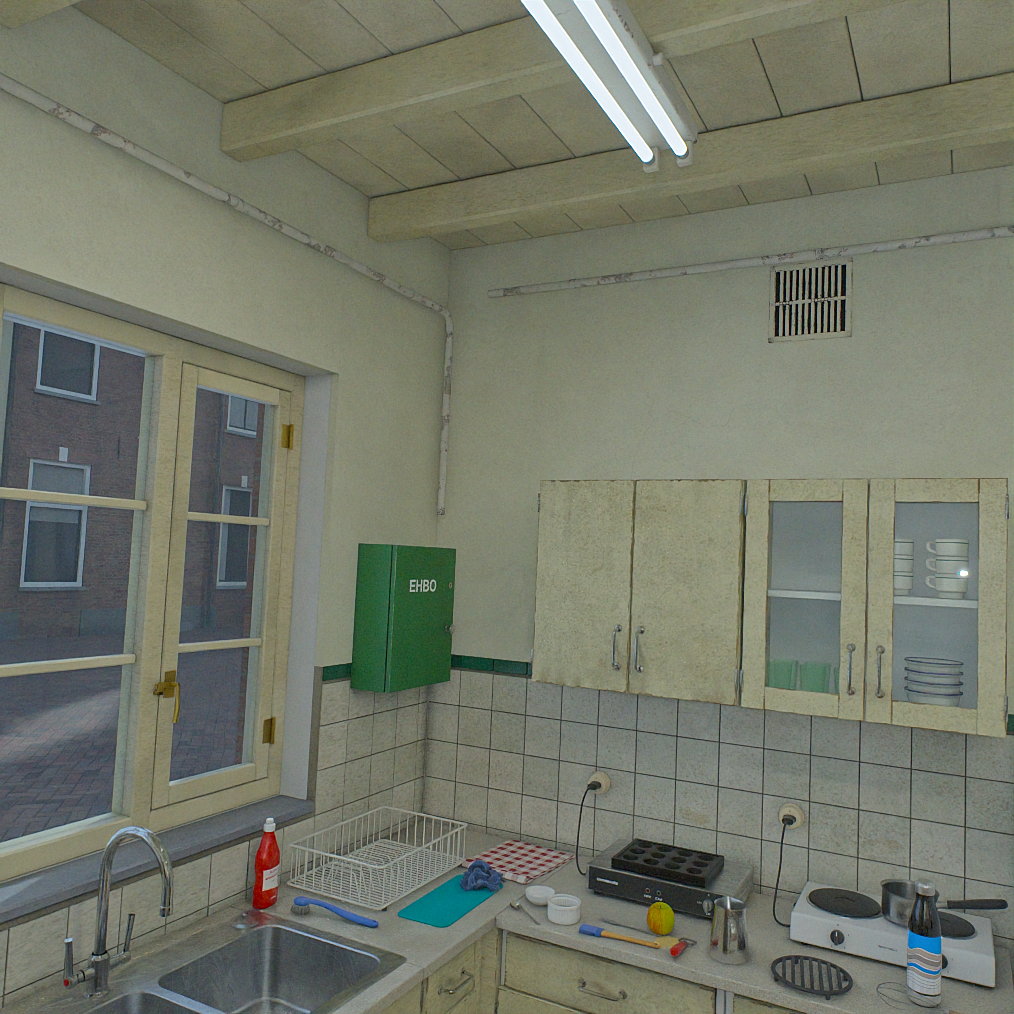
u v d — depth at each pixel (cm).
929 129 198.5
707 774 260.8
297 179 246.4
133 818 214.3
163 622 222.2
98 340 208.3
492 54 182.6
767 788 252.3
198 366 233.4
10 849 188.3
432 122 226.2
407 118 199.3
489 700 297.8
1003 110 191.6
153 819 219.7
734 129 220.4
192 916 214.9
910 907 211.1
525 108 217.1
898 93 202.9
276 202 238.9
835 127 208.5
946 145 200.6
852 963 208.3
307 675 260.0
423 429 305.2
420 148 240.9
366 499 276.3
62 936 183.6
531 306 302.5
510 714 293.5
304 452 267.6
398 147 240.9
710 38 164.1
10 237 172.3
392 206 270.5
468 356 313.1
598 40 158.9
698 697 233.8
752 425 262.9
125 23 189.0
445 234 304.5
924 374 241.5
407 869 253.0
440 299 314.4
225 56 200.0
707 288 273.0
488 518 303.8
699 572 236.4
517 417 301.5
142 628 217.4
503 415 304.3
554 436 294.2
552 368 296.6
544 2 148.8
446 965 212.8
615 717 275.9
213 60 201.8
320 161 251.7
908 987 191.2
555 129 227.0
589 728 279.8
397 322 290.6
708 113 215.6
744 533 235.5
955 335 238.6
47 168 179.1
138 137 198.8
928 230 244.0
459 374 314.3
